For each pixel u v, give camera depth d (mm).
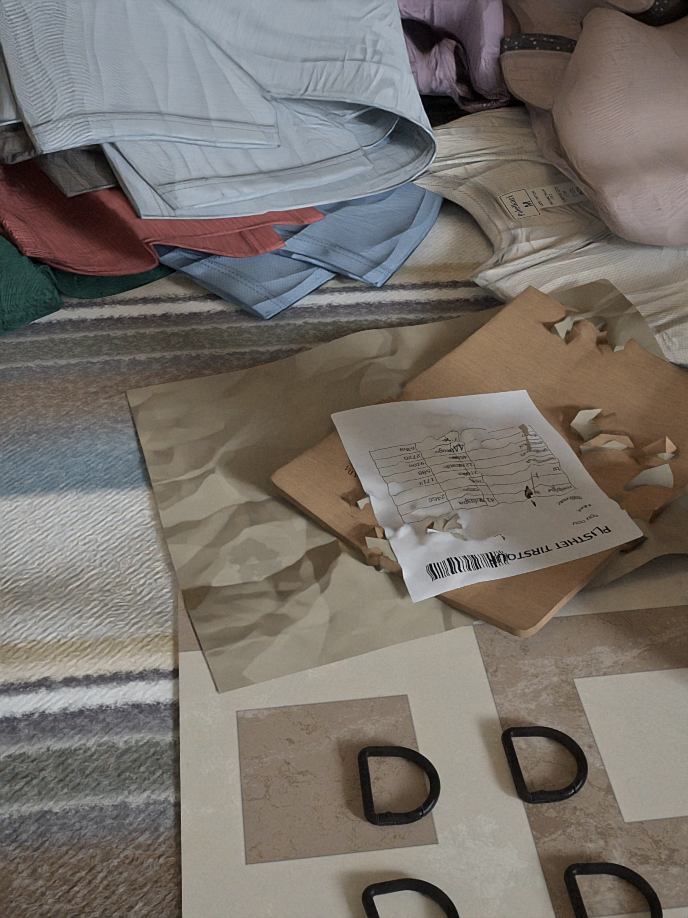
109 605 490
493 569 492
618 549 497
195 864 392
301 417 588
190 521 528
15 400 607
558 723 438
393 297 688
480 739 432
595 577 494
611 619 480
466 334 642
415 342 632
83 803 413
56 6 743
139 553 515
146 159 702
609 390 596
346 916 377
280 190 732
